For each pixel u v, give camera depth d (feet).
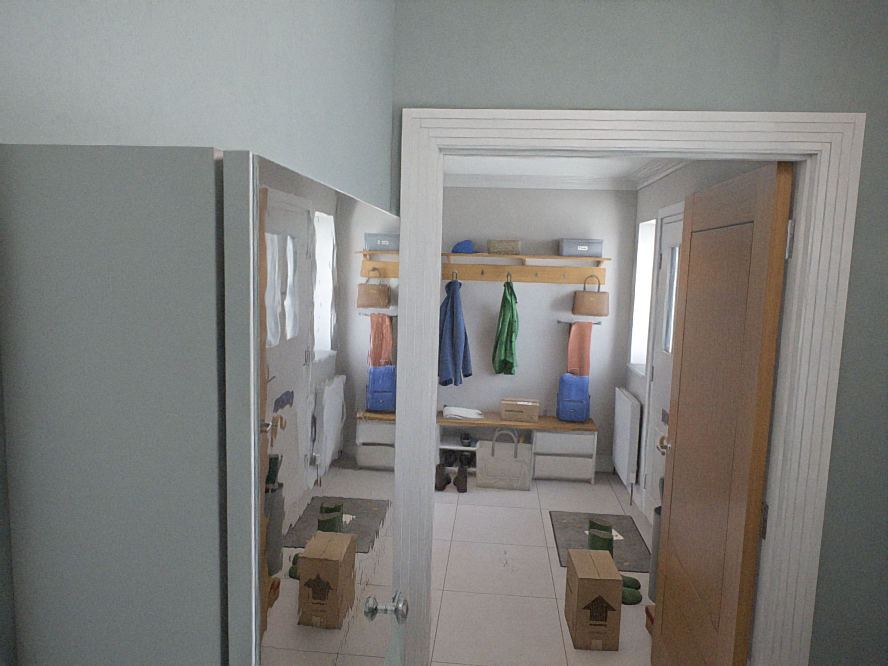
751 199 5.914
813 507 5.233
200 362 1.143
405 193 5.221
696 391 7.433
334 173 3.486
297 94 2.810
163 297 1.135
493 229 17.058
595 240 16.150
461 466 15.852
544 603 10.628
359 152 4.077
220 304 1.145
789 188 5.354
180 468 1.170
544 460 16.492
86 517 1.199
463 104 5.174
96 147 1.114
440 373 16.669
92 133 1.417
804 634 5.346
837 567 5.335
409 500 5.540
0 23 1.147
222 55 2.051
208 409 1.152
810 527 5.254
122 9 1.509
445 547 12.592
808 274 5.082
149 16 1.624
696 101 5.011
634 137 5.041
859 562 5.313
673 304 14.147
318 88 3.123
